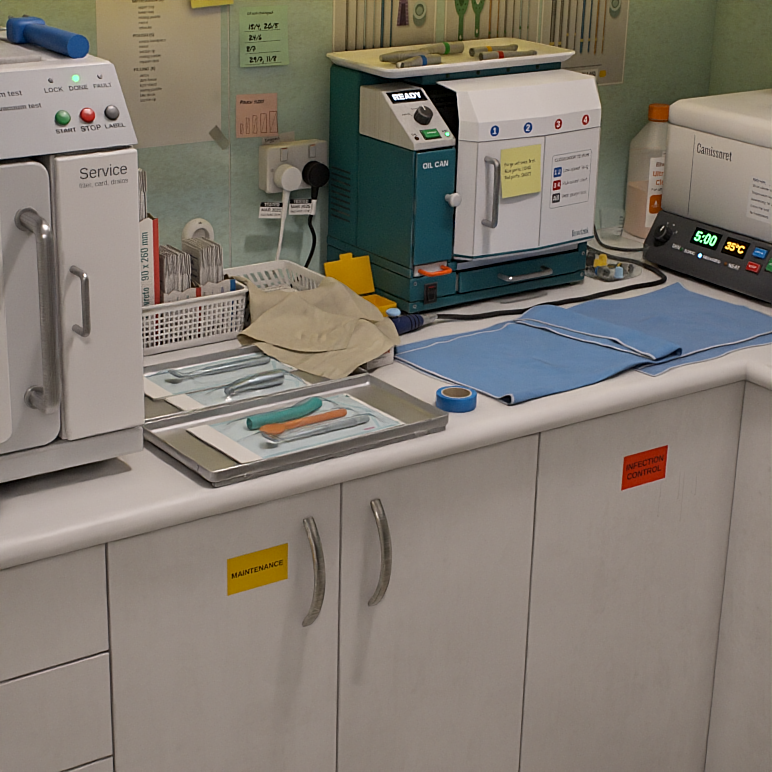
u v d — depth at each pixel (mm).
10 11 2370
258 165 2687
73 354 1918
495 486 2270
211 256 2473
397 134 2556
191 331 2455
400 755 2318
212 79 2590
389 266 2638
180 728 2076
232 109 2628
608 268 2841
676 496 2498
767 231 2731
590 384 2358
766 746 2612
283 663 2143
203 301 2447
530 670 2423
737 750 2669
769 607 2552
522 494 2305
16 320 1867
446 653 2311
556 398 2302
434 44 2794
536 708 2456
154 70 2526
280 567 2092
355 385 2301
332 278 2603
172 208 2618
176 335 2458
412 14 2771
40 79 1850
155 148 2570
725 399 2497
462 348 2481
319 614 2154
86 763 2013
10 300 1855
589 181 2714
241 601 2072
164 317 2418
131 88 2513
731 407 2511
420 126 2554
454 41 2776
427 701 2318
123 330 1947
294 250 2777
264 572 2079
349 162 2679
